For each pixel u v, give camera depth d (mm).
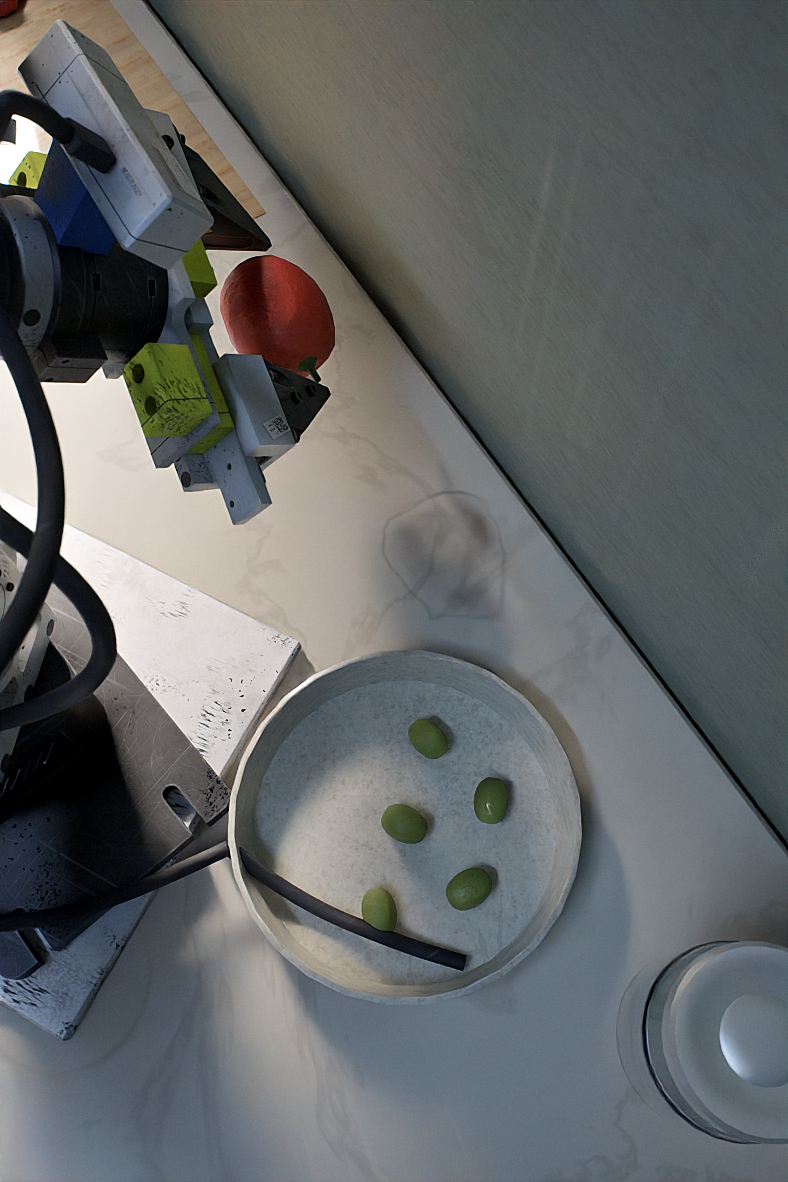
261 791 532
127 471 601
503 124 417
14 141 371
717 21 291
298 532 586
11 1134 480
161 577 567
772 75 284
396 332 653
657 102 330
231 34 635
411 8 433
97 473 600
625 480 484
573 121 375
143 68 707
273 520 589
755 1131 388
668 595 507
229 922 513
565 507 562
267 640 554
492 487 595
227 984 502
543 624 566
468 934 507
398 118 496
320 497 594
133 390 420
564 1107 482
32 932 503
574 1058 490
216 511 591
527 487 595
